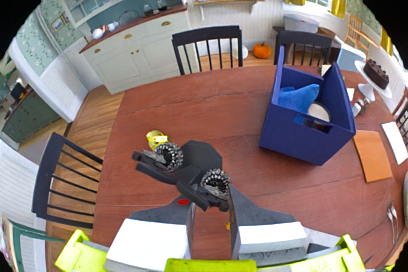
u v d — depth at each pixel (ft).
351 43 4.729
